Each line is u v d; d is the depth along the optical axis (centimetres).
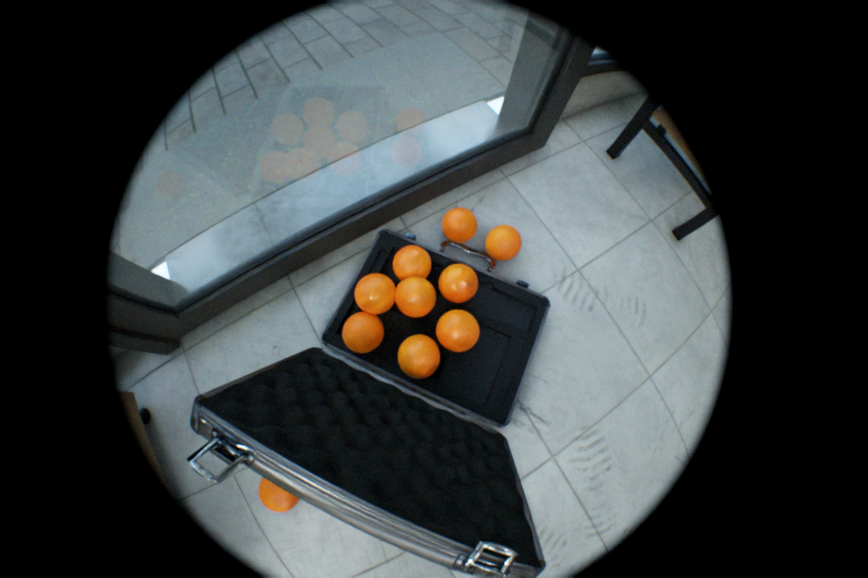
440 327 49.1
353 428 35.2
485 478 35.9
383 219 62.1
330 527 49.0
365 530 23.3
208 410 25.1
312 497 23.8
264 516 49.1
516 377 52.7
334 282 61.7
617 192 69.1
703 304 61.3
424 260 53.3
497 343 55.7
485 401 52.9
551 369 57.3
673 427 53.8
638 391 56.0
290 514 49.5
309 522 49.2
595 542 47.8
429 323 55.2
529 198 67.9
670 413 54.6
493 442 45.6
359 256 63.4
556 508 50.1
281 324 59.2
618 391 56.1
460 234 58.5
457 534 24.3
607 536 48.0
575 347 58.5
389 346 55.8
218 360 57.0
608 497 50.4
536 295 56.9
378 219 61.0
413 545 22.8
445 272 53.0
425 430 41.2
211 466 51.3
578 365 57.5
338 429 32.4
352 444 32.6
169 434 52.5
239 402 30.2
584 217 66.8
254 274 53.6
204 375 56.1
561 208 67.3
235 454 23.9
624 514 49.2
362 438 33.6
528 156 71.3
